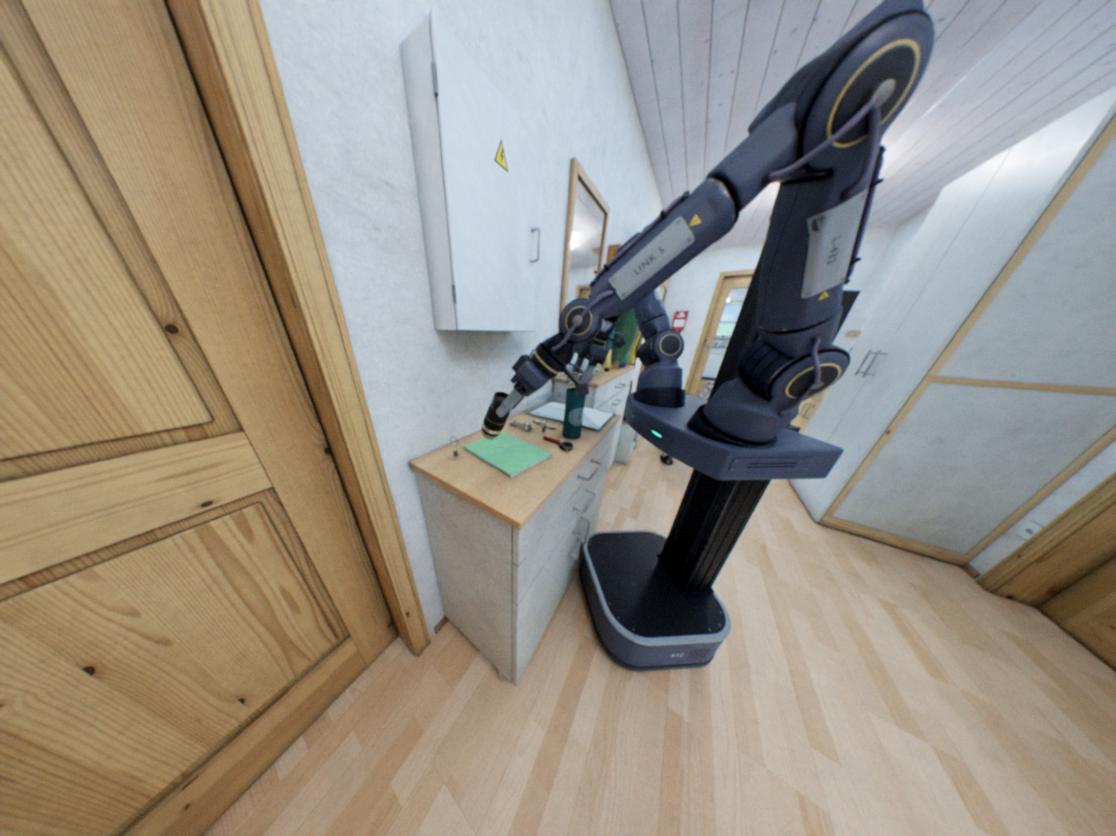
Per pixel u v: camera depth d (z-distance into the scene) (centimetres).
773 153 24.6
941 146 154.8
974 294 105.8
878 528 145.1
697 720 77.8
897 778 68.3
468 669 88.4
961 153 160.5
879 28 19.6
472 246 56.0
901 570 129.7
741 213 244.9
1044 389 103.0
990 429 113.5
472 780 66.6
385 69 43.3
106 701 41.8
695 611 85.8
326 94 38.2
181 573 45.3
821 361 37.4
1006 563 115.9
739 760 70.6
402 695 81.8
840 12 92.1
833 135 22.4
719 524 77.7
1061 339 98.0
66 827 41.7
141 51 31.2
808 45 102.7
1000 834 60.8
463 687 83.9
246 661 57.1
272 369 48.3
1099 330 93.5
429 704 80.0
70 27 27.8
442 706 79.6
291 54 34.6
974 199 118.5
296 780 66.1
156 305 37.0
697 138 152.5
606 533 118.5
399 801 63.4
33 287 29.6
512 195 62.2
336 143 40.5
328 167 40.4
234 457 47.0
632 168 149.1
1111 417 97.3
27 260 29.0
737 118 137.9
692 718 78.2
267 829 59.6
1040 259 95.3
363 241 46.9
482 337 79.5
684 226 29.1
